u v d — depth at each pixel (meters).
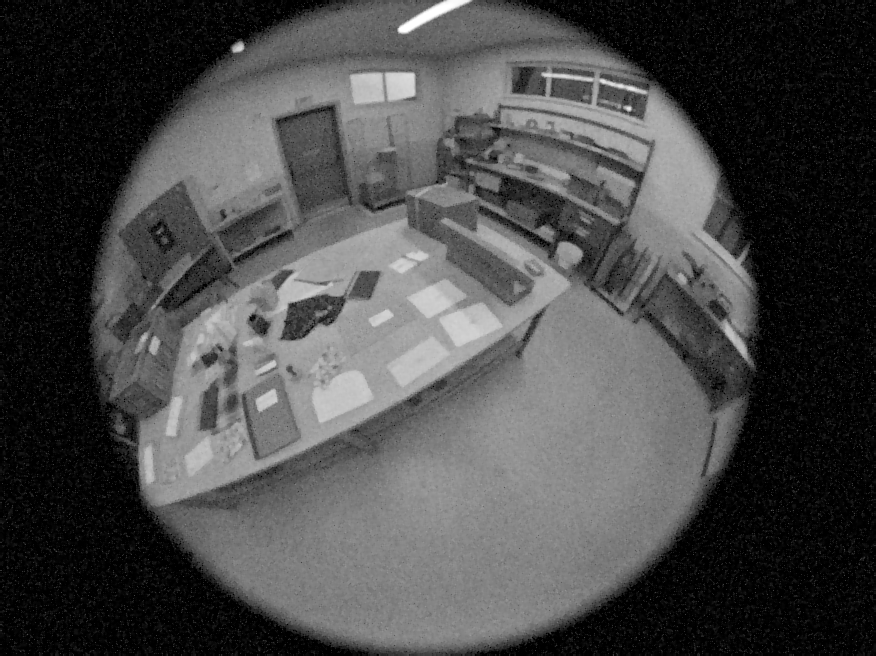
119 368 0.458
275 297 1.046
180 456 0.490
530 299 1.021
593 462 1.086
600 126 1.399
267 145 2.213
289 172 2.873
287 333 0.938
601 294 2.140
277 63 1.245
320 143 2.832
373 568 0.769
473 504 1.044
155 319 0.701
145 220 1.256
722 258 0.813
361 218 3.459
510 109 2.217
